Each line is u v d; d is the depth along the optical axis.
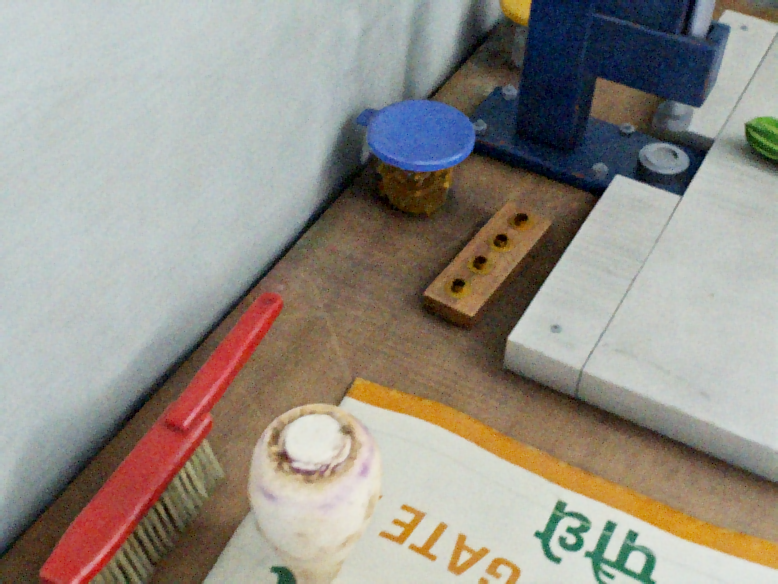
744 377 0.894
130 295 0.853
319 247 1.045
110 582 0.762
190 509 0.834
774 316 0.944
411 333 0.969
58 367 0.803
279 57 0.924
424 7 1.151
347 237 1.056
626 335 0.924
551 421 0.903
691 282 0.971
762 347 0.918
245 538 0.816
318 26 0.964
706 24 0.992
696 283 0.971
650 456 0.881
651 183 1.097
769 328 0.934
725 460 0.877
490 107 1.181
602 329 0.928
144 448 0.797
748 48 1.244
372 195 1.101
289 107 0.970
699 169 1.086
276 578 0.792
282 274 1.018
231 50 0.855
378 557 0.808
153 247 0.857
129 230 0.820
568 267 0.981
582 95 1.084
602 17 1.018
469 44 1.305
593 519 0.836
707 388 0.885
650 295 0.959
